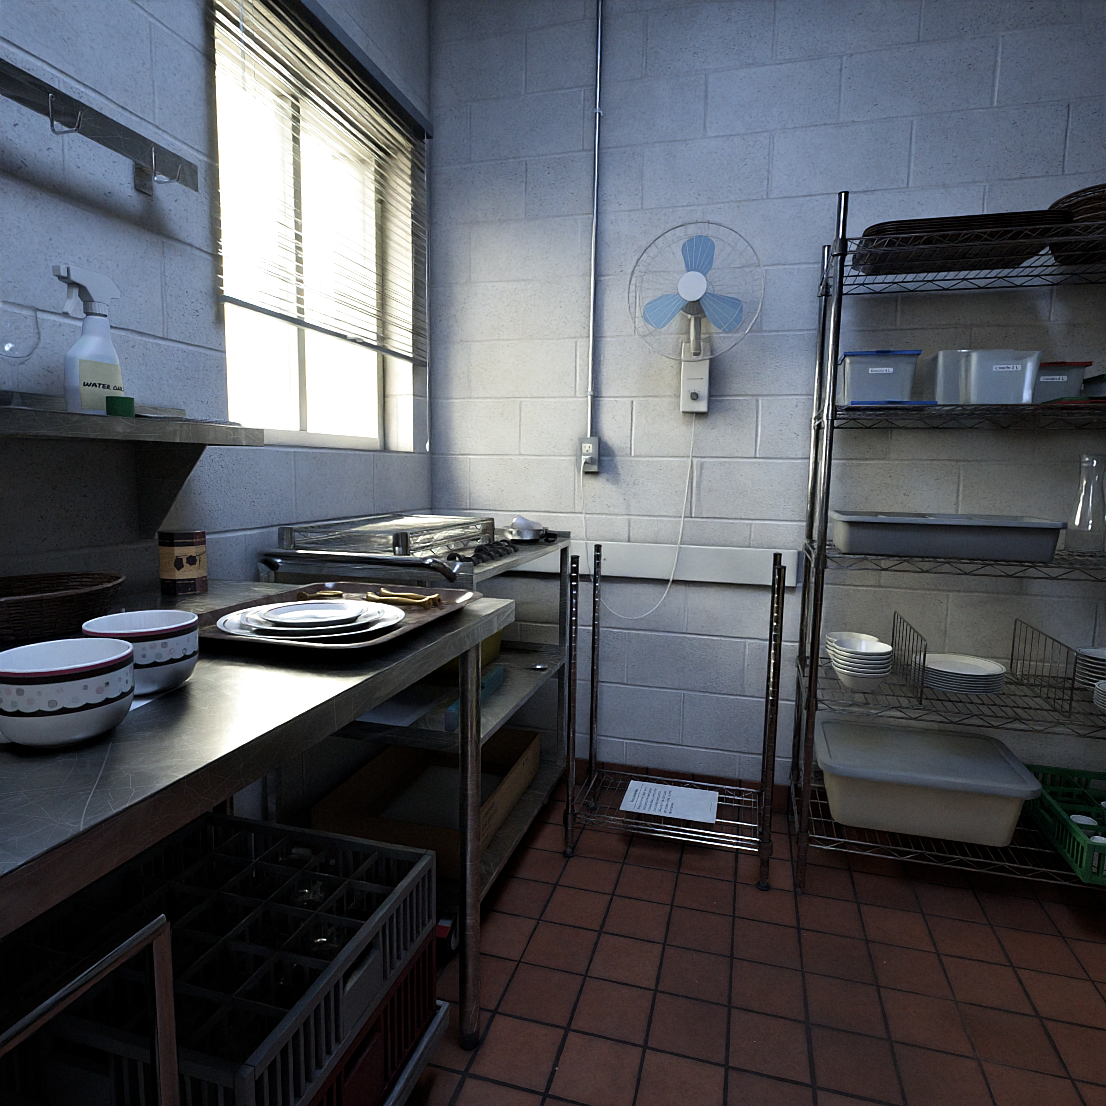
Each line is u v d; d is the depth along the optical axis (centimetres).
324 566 163.3
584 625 253.0
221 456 158.7
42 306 117.6
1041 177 201.3
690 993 157.1
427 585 263.5
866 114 211.3
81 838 48.5
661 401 236.9
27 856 45.2
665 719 248.8
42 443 118.7
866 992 158.3
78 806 51.7
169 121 140.5
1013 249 179.5
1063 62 196.9
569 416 245.9
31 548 117.8
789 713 237.0
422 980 126.2
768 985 160.0
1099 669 194.6
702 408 229.7
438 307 254.4
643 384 237.9
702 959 168.1
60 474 122.1
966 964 167.9
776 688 189.6
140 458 136.2
